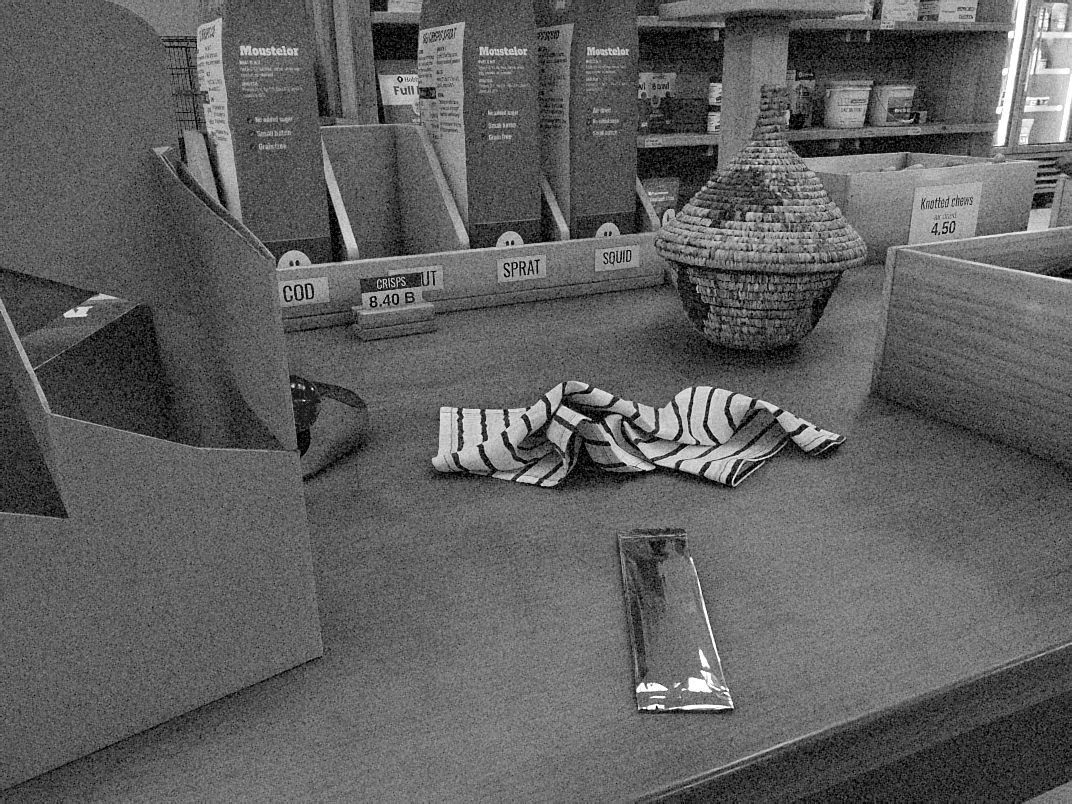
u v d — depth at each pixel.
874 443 0.597
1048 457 0.564
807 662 0.373
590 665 0.373
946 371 0.625
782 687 0.358
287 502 0.351
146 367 0.465
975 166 1.206
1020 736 0.474
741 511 0.506
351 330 0.899
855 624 0.399
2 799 0.307
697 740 0.330
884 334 0.672
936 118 3.589
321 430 0.566
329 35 2.736
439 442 0.608
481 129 0.945
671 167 3.354
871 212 1.148
